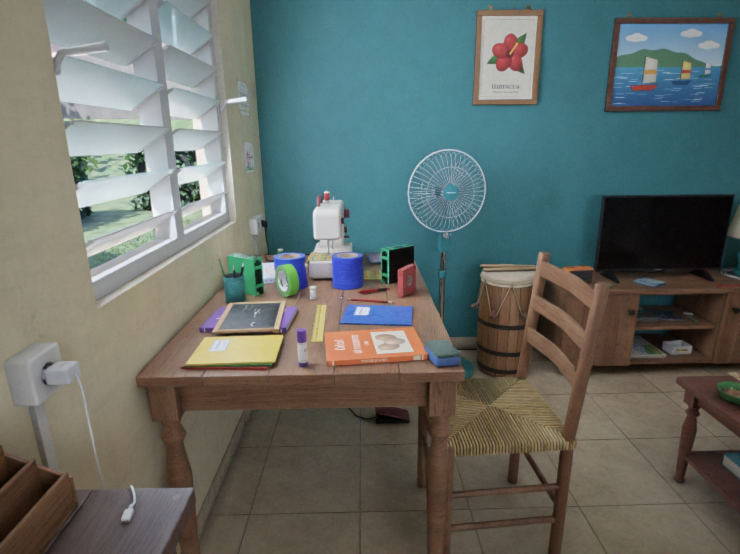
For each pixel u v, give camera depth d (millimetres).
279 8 2522
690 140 2749
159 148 1479
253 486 1865
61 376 787
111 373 1081
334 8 2527
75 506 663
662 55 2610
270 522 1686
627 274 2821
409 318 1500
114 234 1138
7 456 642
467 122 2700
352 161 2747
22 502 616
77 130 1021
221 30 1987
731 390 1631
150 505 672
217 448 1845
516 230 2877
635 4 2547
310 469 1959
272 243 2871
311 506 1759
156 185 1510
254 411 2389
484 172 2778
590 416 2309
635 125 2720
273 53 2582
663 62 2620
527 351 1705
